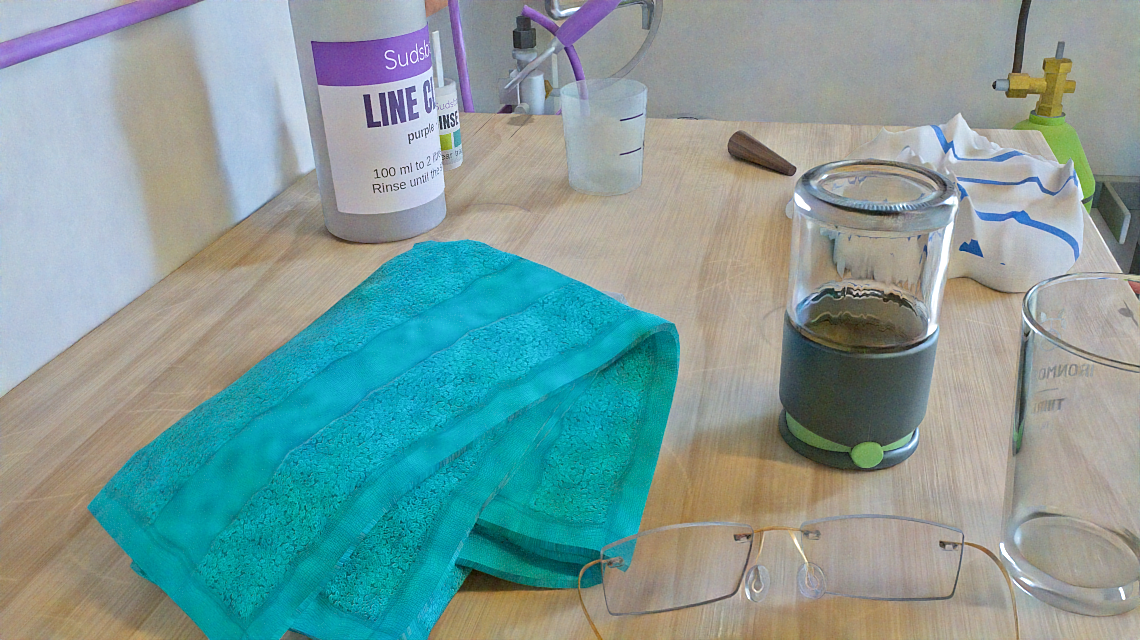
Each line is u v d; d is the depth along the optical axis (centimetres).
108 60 53.3
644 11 118.9
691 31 138.5
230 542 32.5
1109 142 132.2
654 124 82.0
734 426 42.6
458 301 39.7
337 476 32.8
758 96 140.5
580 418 37.7
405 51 57.2
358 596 31.2
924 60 132.9
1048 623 32.0
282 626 30.8
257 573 31.9
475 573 35.1
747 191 67.5
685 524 32.3
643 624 32.7
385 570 31.6
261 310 54.3
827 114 139.4
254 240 63.2
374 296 40.6
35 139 48.7
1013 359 46.6
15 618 34.1
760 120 142.1
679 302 53.2
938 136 62.7
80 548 37.2
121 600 34.6
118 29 52.4
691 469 40.0
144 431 44.1
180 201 60.4
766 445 41.3
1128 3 124.0
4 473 41.7
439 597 32.4
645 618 32.9
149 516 33.5
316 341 38.2
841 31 133.7
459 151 73.9
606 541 33.6
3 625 33.8
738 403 44.2
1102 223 137.3
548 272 40.9
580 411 37.9
